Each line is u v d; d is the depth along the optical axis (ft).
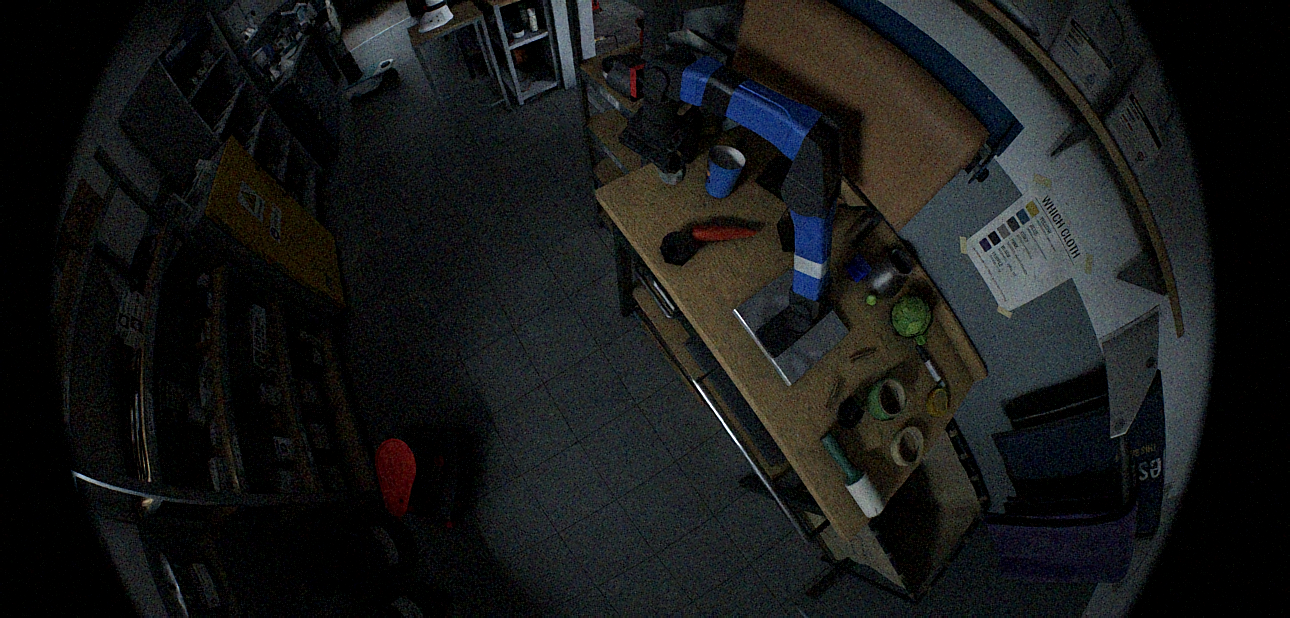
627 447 4.891
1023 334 1.712
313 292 4.598
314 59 6.256
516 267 5.887
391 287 5.776
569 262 5.913
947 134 1.071
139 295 1.064
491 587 4.063
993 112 1.265
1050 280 1.339
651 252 2.697
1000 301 1.856
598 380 5.233
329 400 4.554
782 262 2.674
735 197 2.889
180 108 1.559
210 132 2.392
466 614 3.845
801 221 1.588
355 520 4.259
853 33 1.210
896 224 1.610
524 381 5.218
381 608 2.788
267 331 3.418
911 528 3.224
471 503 4.539
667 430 4.975
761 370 2.379
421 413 5.000
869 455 2.136
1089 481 0.790
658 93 1.478
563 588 4.117
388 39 9.794
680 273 2.636
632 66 1.559
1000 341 1.966
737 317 2.494
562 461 4.811
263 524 2.338
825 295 2.027
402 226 6.249
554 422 5.009
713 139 3.137
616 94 3.008
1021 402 1.850
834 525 2.028
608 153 3.930
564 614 3.954
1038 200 1.236
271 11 5.421
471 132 7.138
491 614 3.884
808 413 2.265
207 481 1.660
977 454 2.512
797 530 2.162
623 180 2.945
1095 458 0.762
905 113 1.202
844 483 2.076
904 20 1.431
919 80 1.085
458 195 6.473
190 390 1.900
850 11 1.738
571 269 5.867
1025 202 1.347
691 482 4.705
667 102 1.609
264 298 3.824
